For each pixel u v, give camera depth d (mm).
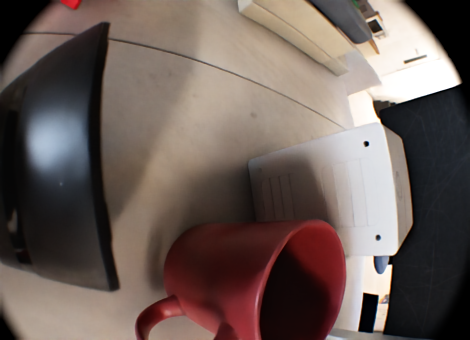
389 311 194
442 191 157
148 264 156
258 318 84
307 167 170
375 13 1590
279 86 272
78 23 130
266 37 277
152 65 174
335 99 374
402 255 195
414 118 184
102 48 51
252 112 236
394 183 117
